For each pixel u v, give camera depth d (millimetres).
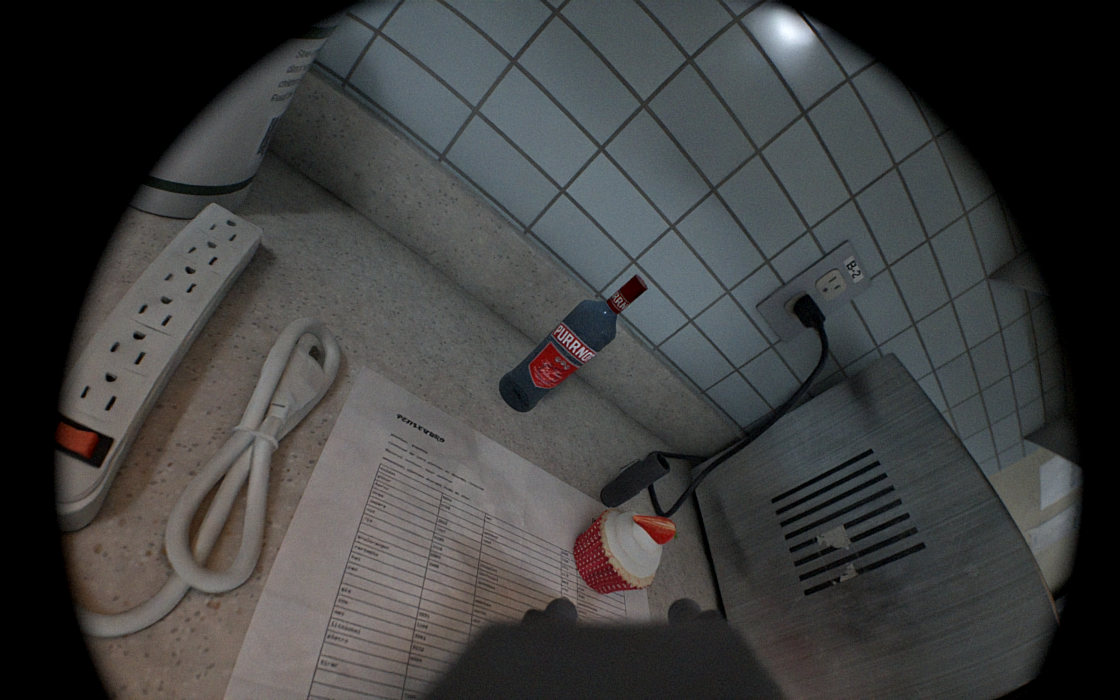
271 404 220
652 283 467
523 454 385
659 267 454
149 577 162
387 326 342
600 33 301
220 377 226
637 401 569
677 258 446
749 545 490
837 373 558
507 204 404
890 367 452
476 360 405
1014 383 562
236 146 230
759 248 437
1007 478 737
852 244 429
